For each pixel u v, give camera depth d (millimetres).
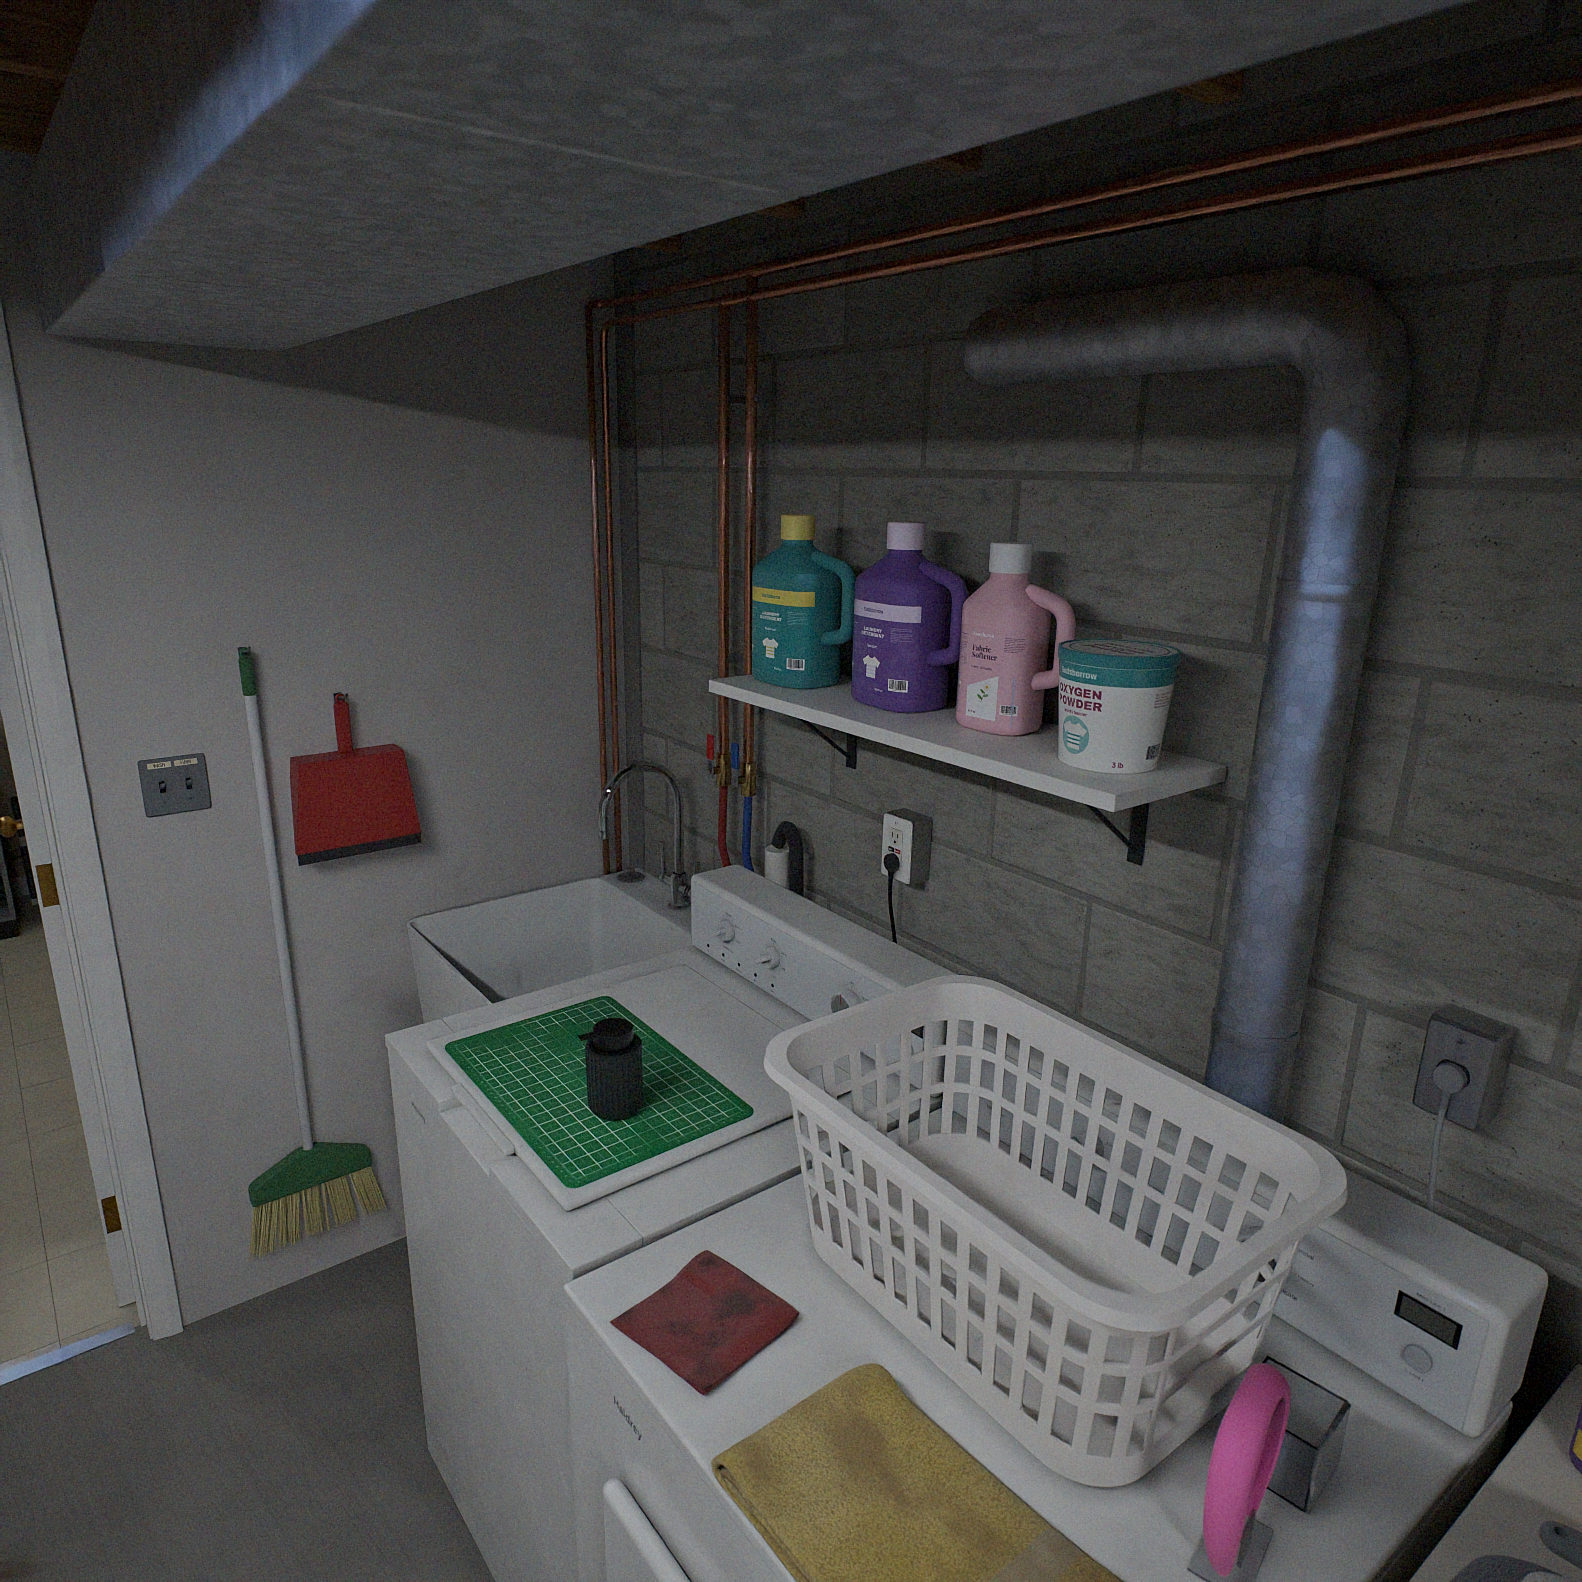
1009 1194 1420
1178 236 1342
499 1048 1718
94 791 2023
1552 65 1021
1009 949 1769
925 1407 1099
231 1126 2332
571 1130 1509
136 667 2016
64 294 1458
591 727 2633
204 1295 2386
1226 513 1350
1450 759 1191
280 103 604
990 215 1493
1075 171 1442
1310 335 1134
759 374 2044
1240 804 1401
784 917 1906
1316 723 1208
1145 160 1360
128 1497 1979
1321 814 1239
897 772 1917
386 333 2140
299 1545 1897
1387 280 1164
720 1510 1020
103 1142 2302
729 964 2035
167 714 2066
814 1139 1226
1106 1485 1006
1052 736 1538
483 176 749
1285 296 1151
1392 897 1265
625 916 2567
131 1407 2167
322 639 2205
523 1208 1384
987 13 470
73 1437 2099
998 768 1399
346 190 794
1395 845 1254
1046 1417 1005
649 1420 1121
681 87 568
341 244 990
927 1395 1113
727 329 2026
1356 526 1146
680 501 2330
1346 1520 987
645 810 2686
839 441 1896
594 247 984
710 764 2256
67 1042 2215
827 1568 912
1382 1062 1305
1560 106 1021
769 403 2034
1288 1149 1115
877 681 1678
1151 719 1328
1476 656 1154
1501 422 1100
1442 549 1163
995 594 1499
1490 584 1133
